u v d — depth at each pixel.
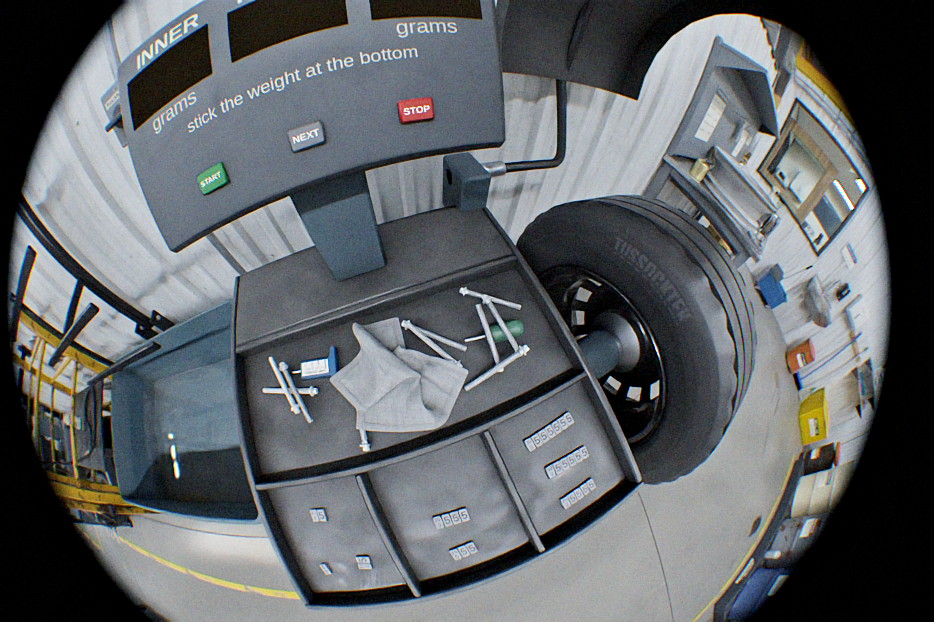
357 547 0.210
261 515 0.192
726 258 0.211
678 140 0.634
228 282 0.543
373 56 0.142
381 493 0.257
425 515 0.245
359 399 0.310
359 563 0.193
